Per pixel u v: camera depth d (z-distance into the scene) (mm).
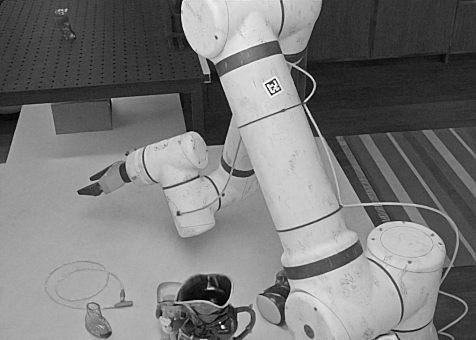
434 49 4675
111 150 3230
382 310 1221
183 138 1588
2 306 1591
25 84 2685
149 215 1917
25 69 2825
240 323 1533
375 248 1297
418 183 3371
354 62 4709
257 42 1182
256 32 1183
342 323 1170
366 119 4017
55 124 3349
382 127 3923
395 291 1244
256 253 1758
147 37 3161
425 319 1338
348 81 4524
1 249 1785
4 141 3821
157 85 2725
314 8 1273
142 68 2821
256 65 1181
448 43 4666
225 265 1716
